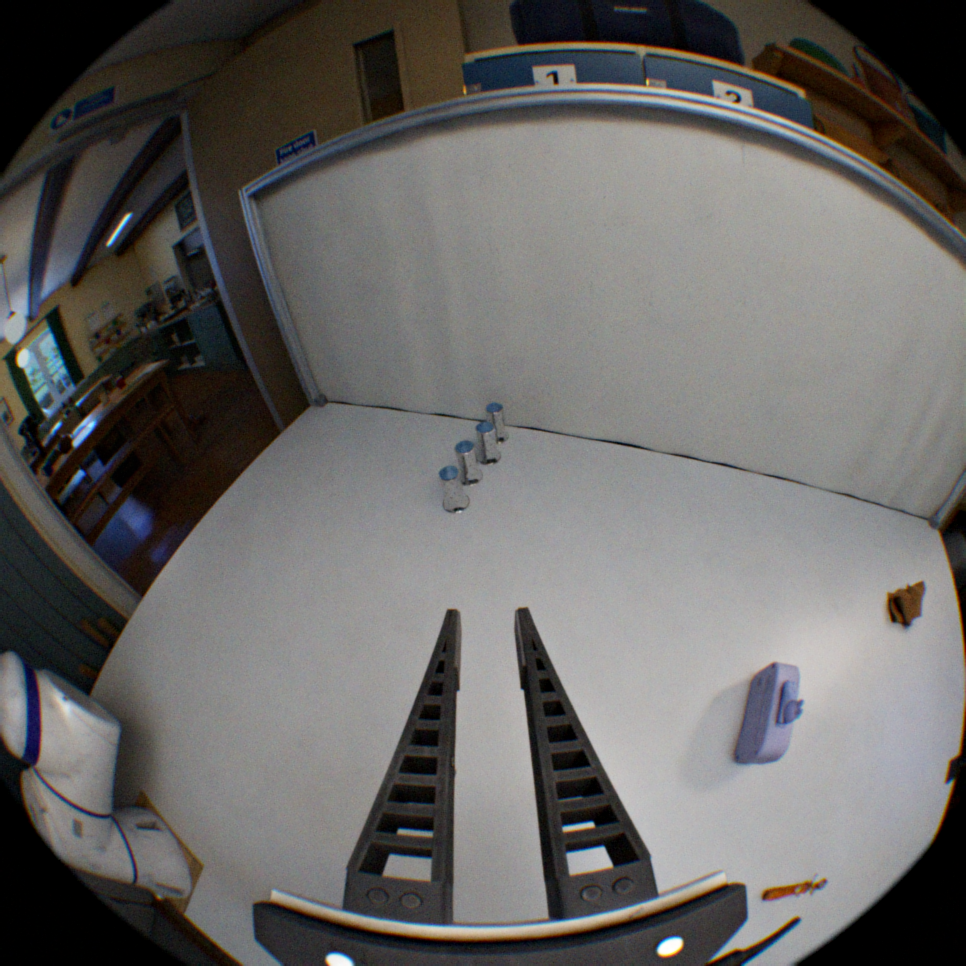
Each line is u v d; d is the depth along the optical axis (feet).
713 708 1.184
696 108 0.802
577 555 1.878
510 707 1.358
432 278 2.105
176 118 2.316
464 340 2.364
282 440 2.974
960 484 1.010
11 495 1.023
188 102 1.239
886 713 0.739
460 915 0.641
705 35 0.543
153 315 12.618
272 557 2.044
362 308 2.455
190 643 1.584
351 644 1.620
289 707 1.366
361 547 2.054
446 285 2.103
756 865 0.525
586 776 0.221
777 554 1.660
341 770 1.156
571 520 2.047
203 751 1.108
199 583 1.911
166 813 0.728
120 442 6.606
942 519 1.233
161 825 0.615
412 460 2.562
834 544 1.597
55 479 3.794
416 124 1.325
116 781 0.714
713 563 1.712
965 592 1.605
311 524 2.219
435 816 0.189
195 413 9.477
